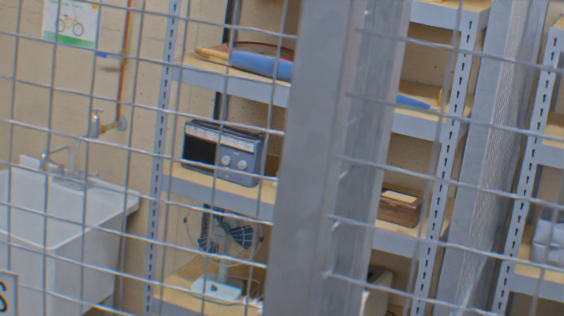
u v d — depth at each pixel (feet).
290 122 2.252
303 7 2.204
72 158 10.558
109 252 10.081
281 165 2.275
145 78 10.429
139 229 10.747
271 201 8.627
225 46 9.153
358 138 2.791
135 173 10.645
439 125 2.232
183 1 10.173
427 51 9.577
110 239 10.042
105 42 10.501
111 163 10.713
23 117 10.967
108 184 10.647
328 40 2.200
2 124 11.075
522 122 9.276
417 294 8.345
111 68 10.527
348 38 2.197
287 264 2.310
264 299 2.343
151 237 8.961
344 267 2.864
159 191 8.857
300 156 2.259
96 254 9.762
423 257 8.279
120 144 10.641
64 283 9.132
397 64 2.789
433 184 9.761
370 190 2.807
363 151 2.793
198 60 8.880
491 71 5.799
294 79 2.234
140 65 10.422
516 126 9.043
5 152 11.126
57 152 10.901
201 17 10.145
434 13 7.956
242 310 9.202
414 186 9.815
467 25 7.890
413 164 9.783
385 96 2.753
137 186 10.664
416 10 7.991
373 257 10.045
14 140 11.058
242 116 10.187
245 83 8.474
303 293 2.312
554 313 9.637
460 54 7.940
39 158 10.989
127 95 10.522
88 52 10.580
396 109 8.259
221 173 8.949
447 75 2.210
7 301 3.194
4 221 10.675
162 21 10.273
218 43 10.136
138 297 10.906
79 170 10.851
